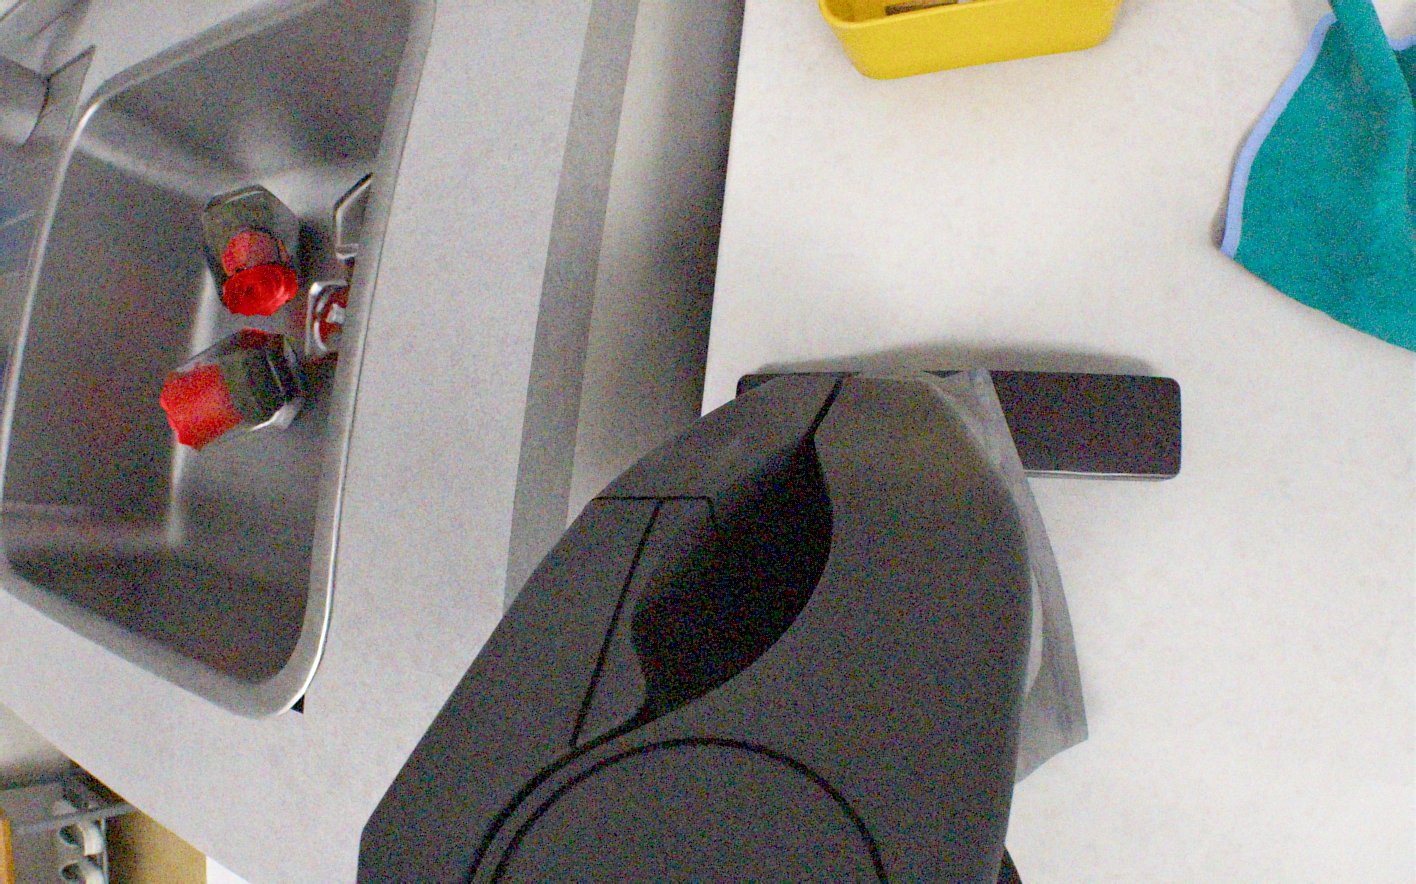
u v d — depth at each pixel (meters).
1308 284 0.236
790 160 0.323
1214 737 0.234
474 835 0.070
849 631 0.082
